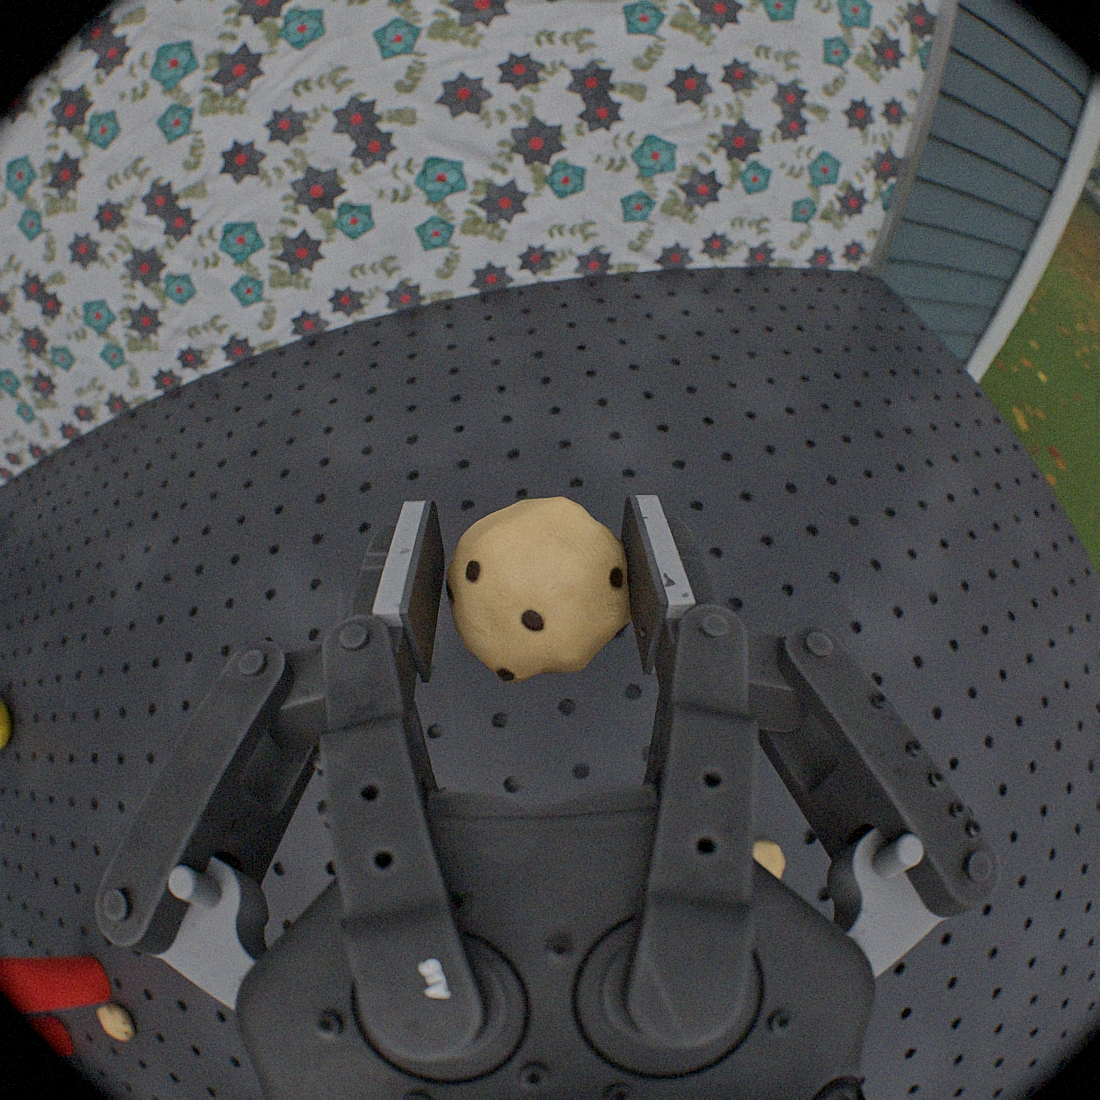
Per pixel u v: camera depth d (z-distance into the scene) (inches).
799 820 12.12
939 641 14.44
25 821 10.68
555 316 23.52
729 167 20.29
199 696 14.38
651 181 20.80
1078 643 13.59
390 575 3.58
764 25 12.70
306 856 11.90
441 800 2.36
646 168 20.09
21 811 10.87
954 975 8.47
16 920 7.79
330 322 24.12
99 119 8.61
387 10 10.56
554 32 13.10
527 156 18.66
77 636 15.49
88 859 10.60
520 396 20.59
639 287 24.81
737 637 3.16
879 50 12.78
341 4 9.62
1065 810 10.41
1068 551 15.81
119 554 17.63
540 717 14.11
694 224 23.43
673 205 22.23
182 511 18.60
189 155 12.92
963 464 18.36
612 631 4.36
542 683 14.62
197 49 8.58
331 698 2.70
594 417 19.81
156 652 15.20
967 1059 6.30
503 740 13.80
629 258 24.98
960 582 15.49
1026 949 8.08
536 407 20.21
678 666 2.99
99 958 8.41
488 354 22.16
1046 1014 6.04
